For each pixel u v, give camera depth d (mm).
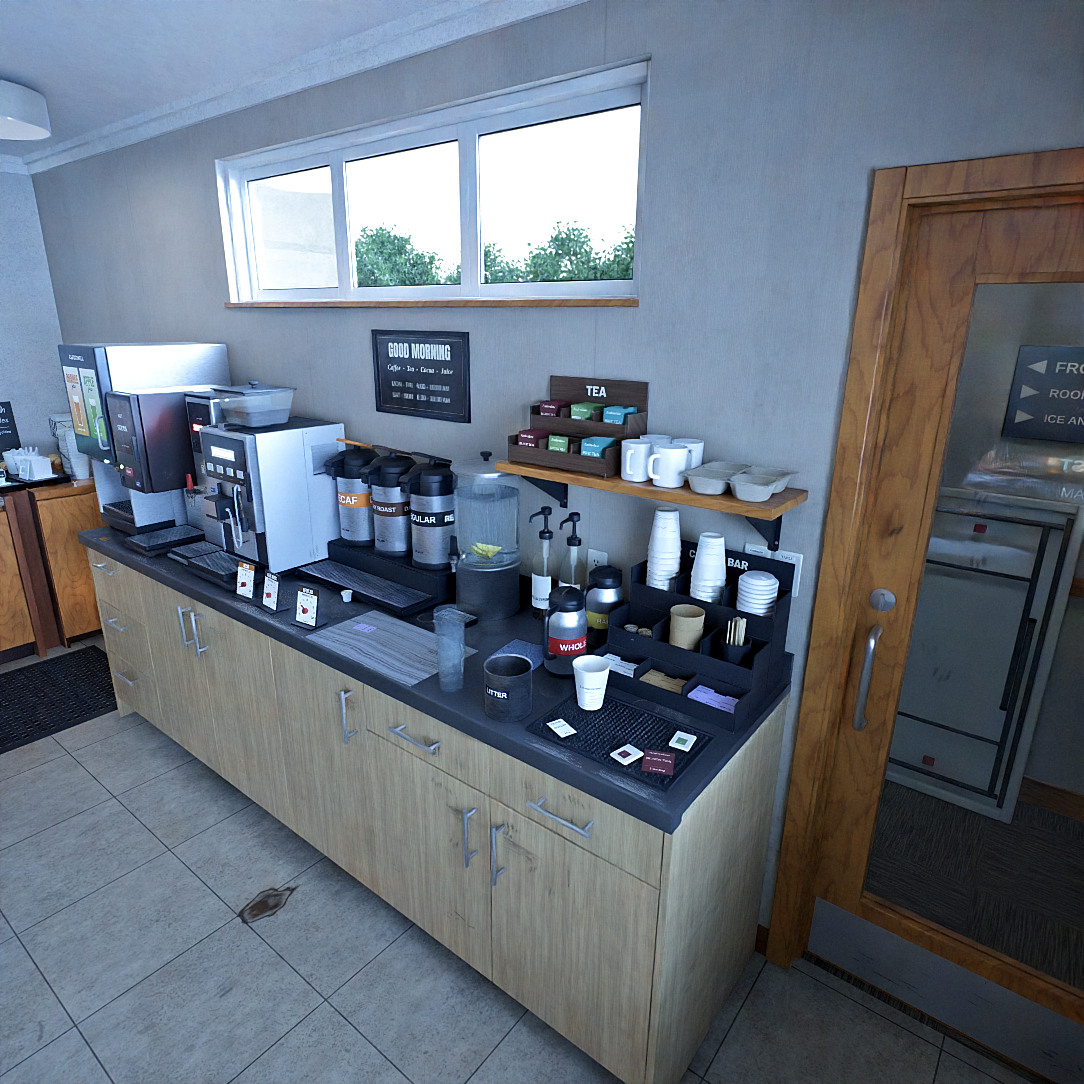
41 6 2002
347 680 1965
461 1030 1846
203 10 2015
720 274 1688
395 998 1931
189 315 3275
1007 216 1386
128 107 2964
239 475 2345
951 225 1446
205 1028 1843
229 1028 1844
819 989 1972
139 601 2792
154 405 2573
